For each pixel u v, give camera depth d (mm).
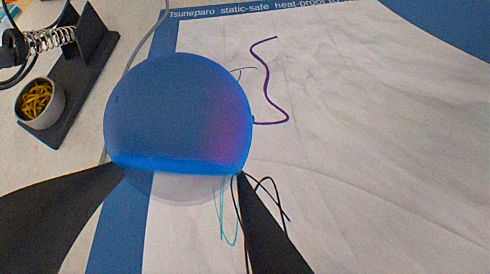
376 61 158
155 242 129
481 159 122
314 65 175
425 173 120
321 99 153
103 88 259
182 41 266
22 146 227
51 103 216
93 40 289
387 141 128
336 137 134
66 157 201
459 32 162
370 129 133
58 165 196
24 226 58
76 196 74
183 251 123
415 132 129
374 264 108
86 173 88
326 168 126
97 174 89
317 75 167
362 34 176
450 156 123
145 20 326
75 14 313
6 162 217
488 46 154
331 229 114
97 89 261
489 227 112
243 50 222
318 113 147
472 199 115
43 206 64
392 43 164
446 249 109
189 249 122
